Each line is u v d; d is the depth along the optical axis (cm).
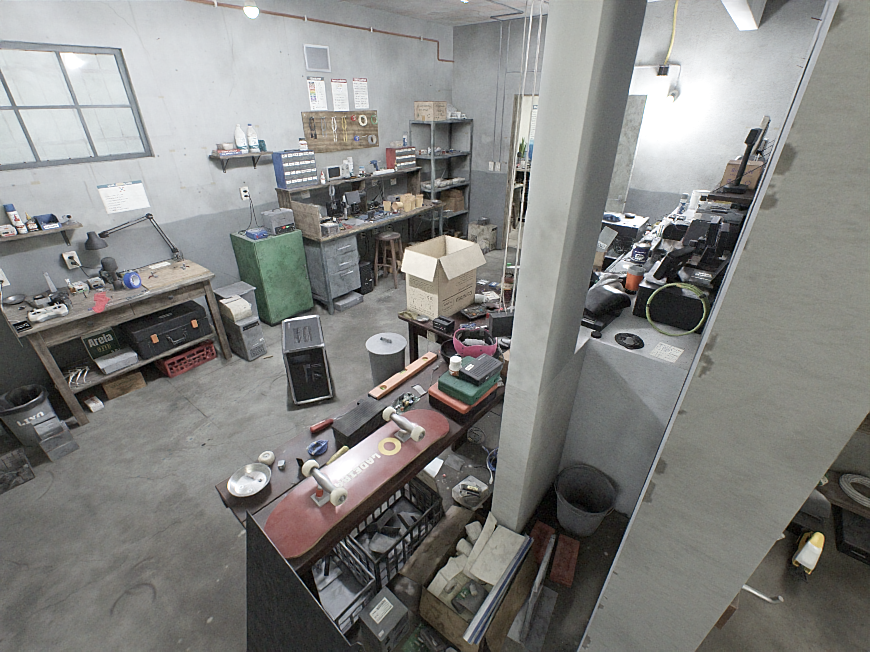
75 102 269.8
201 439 264.4
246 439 264.5
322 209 449.3
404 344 293.3
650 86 414.0
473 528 186.5
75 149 379.8
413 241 587.8
